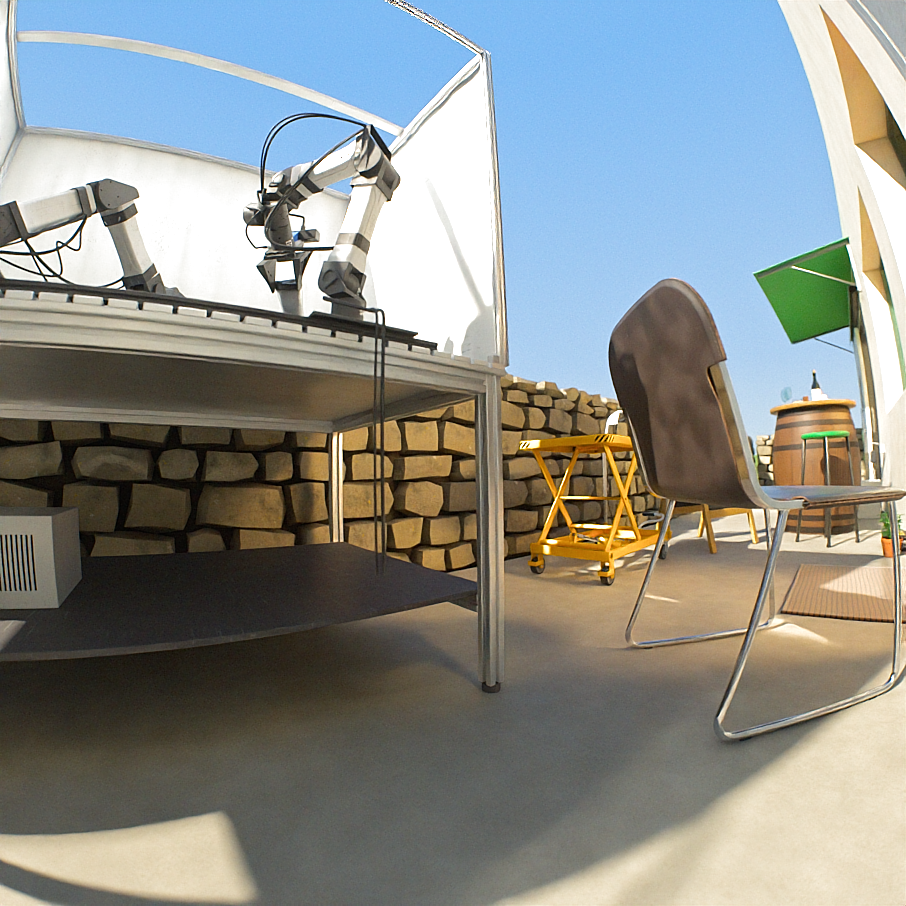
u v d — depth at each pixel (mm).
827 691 613
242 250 1363
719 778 465
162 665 830
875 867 203
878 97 993
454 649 1062
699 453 703
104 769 429
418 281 1187
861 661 682
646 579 989
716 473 661
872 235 2111
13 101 640
